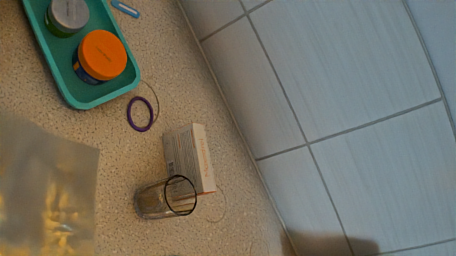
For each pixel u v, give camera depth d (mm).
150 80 476
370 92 449
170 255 412
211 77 571
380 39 420
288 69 503
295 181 553
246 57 534
